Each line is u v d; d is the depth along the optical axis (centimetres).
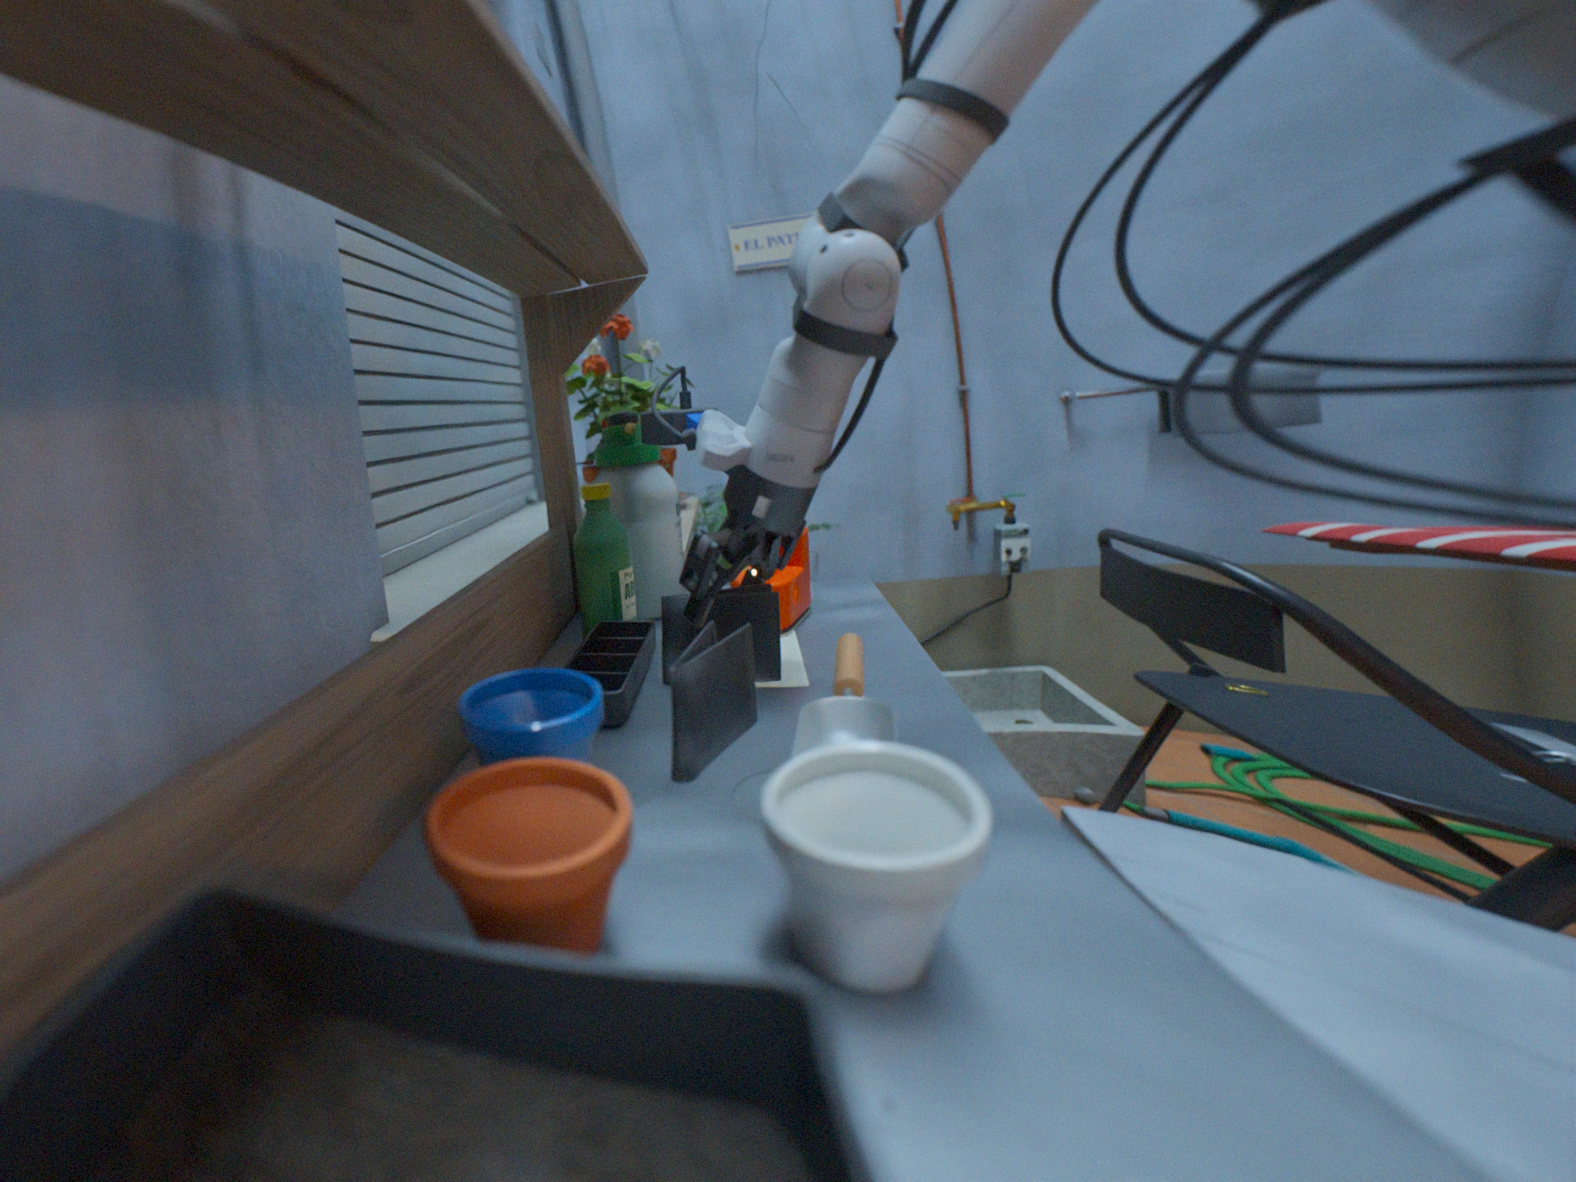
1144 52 128.7
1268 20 27.5
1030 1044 18.7
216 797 28.6
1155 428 135.8
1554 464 118.7
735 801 38.1
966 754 35.5
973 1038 18.9
